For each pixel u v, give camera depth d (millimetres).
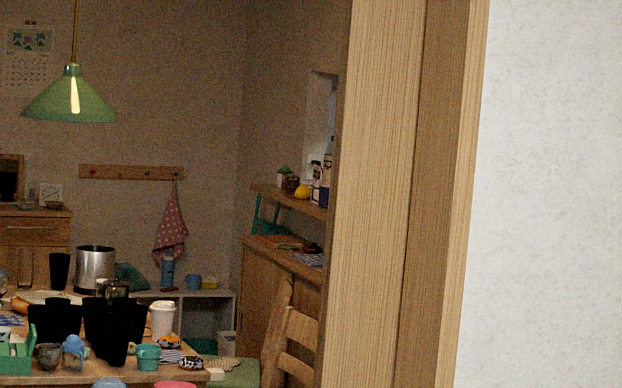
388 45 1938
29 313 4409
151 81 6916
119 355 4306
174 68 6953
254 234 6688
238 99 7115
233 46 7058
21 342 4500
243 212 7058
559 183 1931
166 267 6964
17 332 4640
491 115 1870
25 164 6718
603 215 1970
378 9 1923
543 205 1926
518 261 1924
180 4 6911
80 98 4598
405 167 1979
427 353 1918
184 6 6921
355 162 1946
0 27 6568
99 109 4614
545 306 1955
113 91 6846
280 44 6621
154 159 6987
